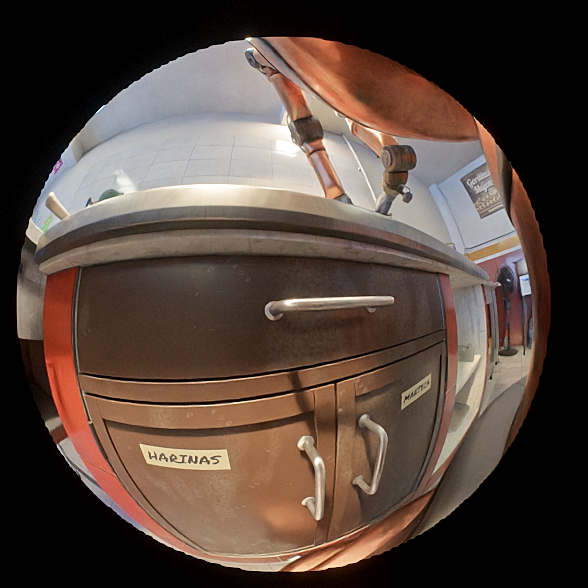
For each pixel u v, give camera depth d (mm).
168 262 145
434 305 262
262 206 130
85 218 78
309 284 185
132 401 117
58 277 88
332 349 181
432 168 1470
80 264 106
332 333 184
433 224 1579
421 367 231
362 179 1224
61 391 66
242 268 166
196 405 134
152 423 114
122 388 111
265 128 1030
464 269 288
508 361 640
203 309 149
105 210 87
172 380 137
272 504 129
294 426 159
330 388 173
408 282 241
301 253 188
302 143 371
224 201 121
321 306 135
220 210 120
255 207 128
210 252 162
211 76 454
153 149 712
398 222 186
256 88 730
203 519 93
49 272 76
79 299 105
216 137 869
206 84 543
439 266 248
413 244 192
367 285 210
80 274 110
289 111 285
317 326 180
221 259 161
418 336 231
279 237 151
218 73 439
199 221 120
